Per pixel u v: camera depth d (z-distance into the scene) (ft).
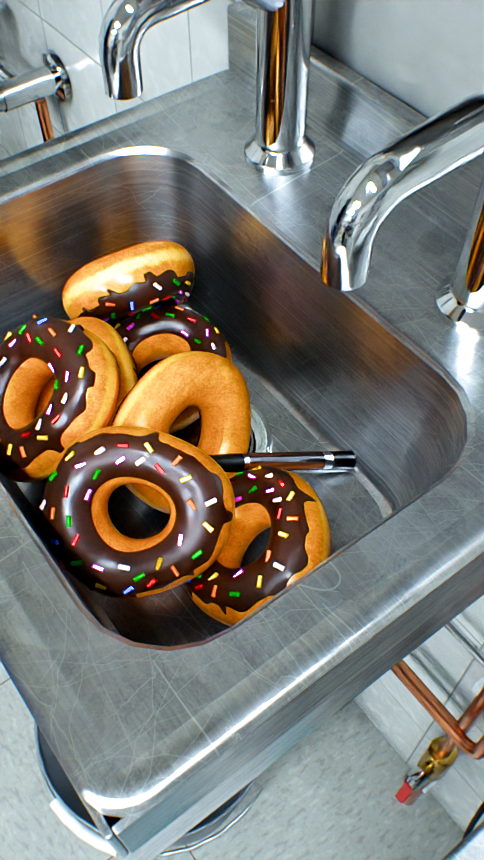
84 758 0.988
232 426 1.591
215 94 1.876
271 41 1.483
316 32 1.699
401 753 3.680
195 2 1.314
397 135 1.574
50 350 1.467
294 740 1.276
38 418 1.469
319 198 1.644
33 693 1.037
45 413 1.457
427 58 1.484
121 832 0.950
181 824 1.169
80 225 1.807
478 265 1.324
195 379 1.511
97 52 2.618
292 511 1.379
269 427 1.790
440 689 2.930
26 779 3.671
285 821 3.558
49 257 1.808
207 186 1.726
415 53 1.502
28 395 1.590
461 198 1.517
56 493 1.351
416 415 1.477
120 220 1.862
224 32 1.975
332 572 1.140
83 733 1.007
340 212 1.006
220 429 1.595
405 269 1.515
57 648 1.078
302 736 1.295
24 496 1.691
